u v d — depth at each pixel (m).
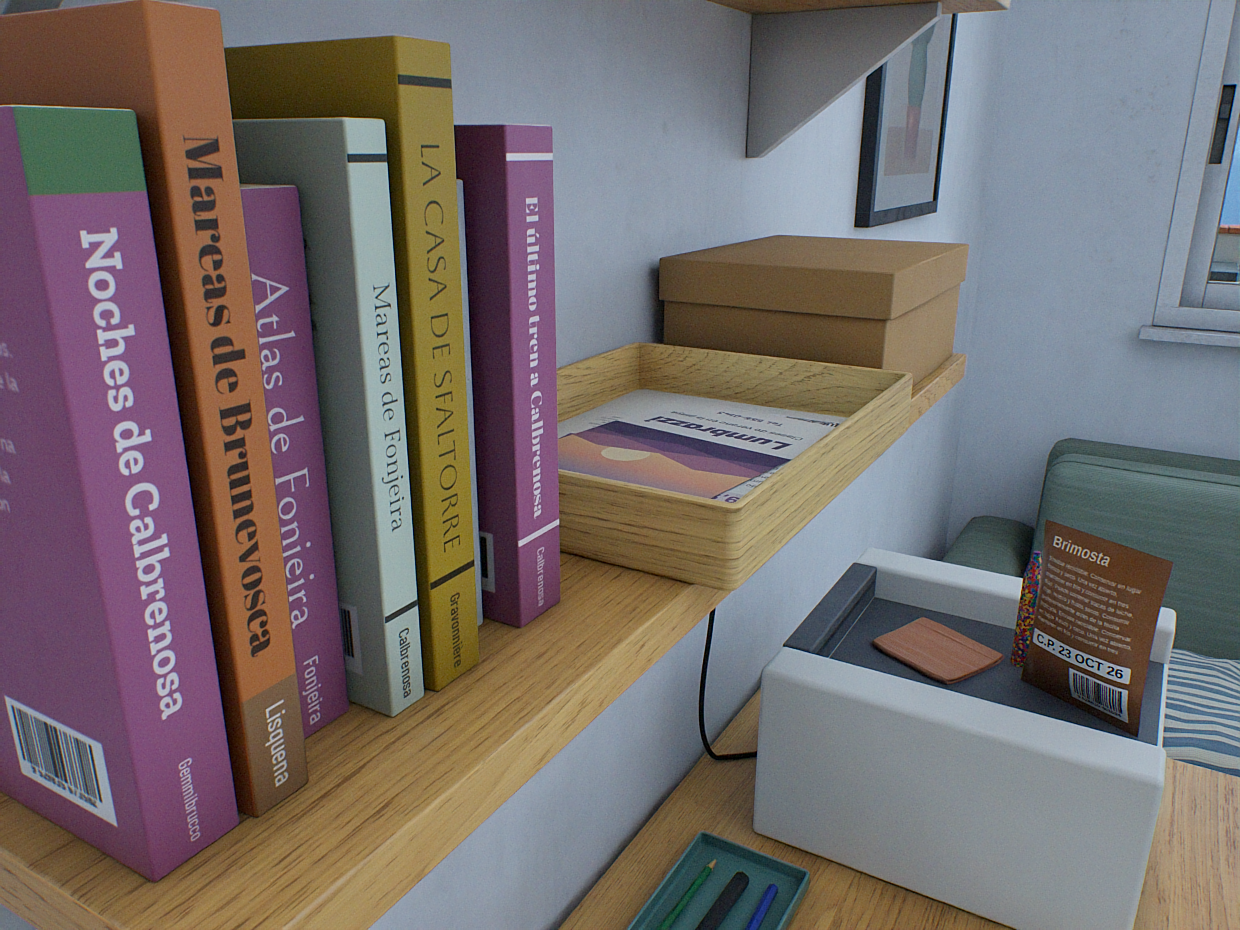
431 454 0.345
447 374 0.345
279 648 0.297
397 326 0.323
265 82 0.330
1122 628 0.852
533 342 0.393
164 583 0.261
